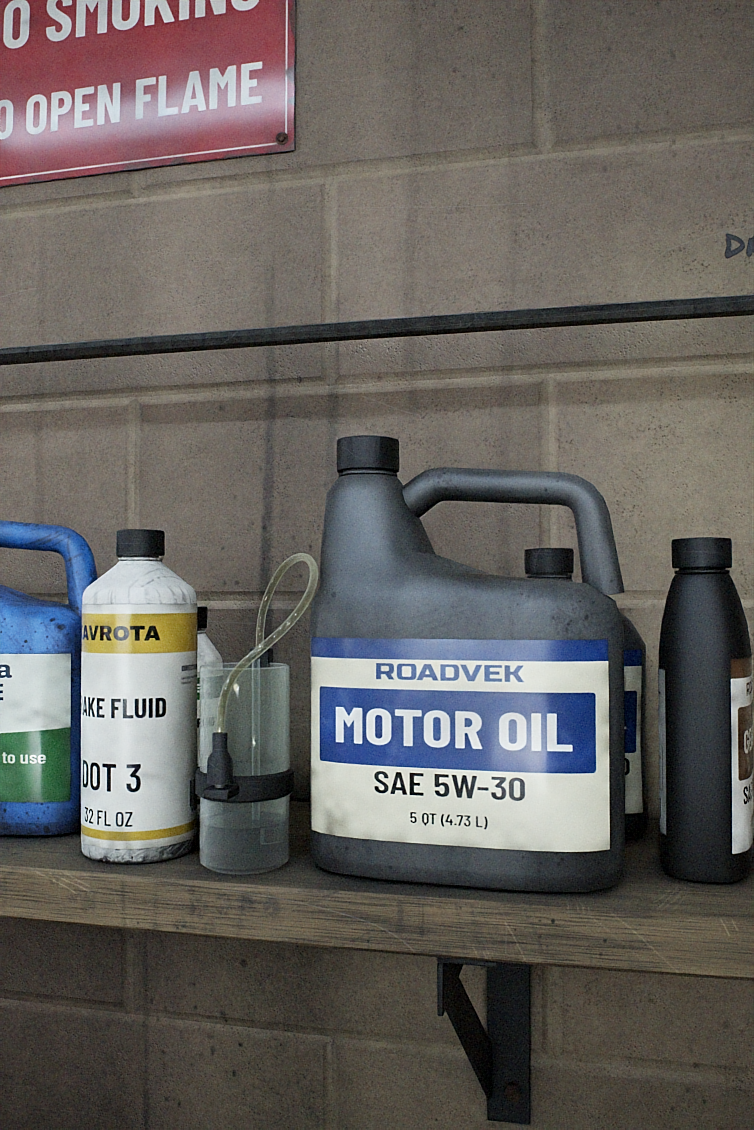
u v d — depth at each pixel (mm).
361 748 631
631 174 843
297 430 907
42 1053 946
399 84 895
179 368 937
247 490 916
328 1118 879
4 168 989
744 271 818
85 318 963
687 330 827
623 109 847
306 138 915
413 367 883
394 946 601
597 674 600
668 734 636
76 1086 936
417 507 675
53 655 745
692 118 832
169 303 942
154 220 949
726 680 619
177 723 690
